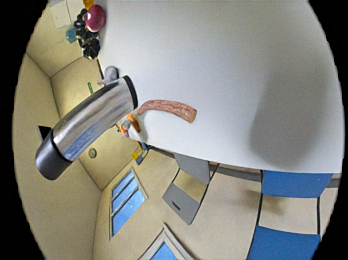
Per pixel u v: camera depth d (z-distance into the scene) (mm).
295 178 139
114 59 178
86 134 98
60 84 1045
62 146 60
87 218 898
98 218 1158
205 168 598
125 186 1956
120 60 153
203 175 667
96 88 2144
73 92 1497
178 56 68
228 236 467
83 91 1787
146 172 1969
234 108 58
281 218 257
